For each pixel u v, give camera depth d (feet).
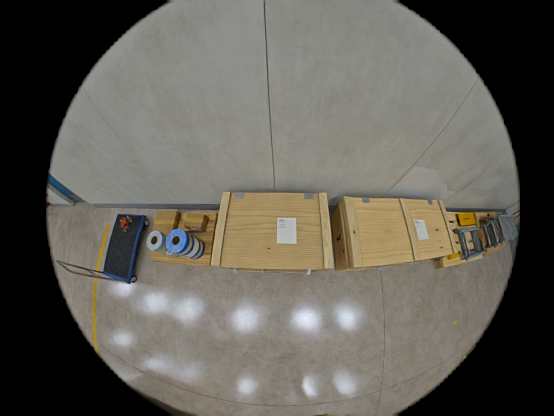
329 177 4.340
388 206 4.563
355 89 2.109
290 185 4.742
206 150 3.402
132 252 4.885
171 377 3.323
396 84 1.880
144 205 6.019
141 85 1.765
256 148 3.408
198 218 5.244
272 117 2.699
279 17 1.221
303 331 4.465
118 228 5.282
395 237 4.123
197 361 3.810
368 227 4.265
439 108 2.017
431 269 5.175
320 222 4.157
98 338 3.275
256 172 4.189
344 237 4.415
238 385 3.514
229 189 4.956
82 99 1.400
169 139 2.992
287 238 3.966
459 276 4.879
